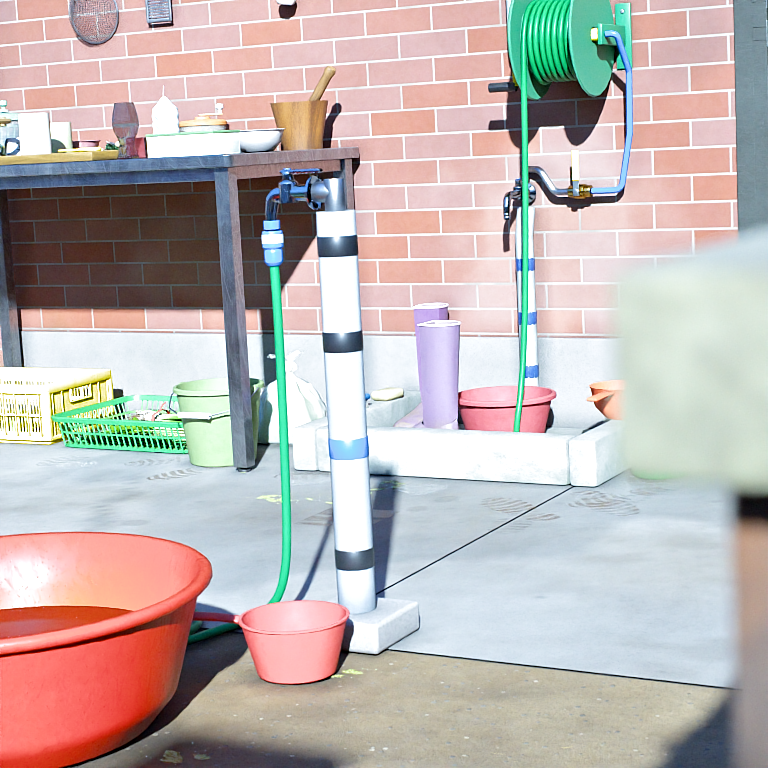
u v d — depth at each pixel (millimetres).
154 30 4832
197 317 4915
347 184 4524
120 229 4999
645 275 208
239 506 3745
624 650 2573
